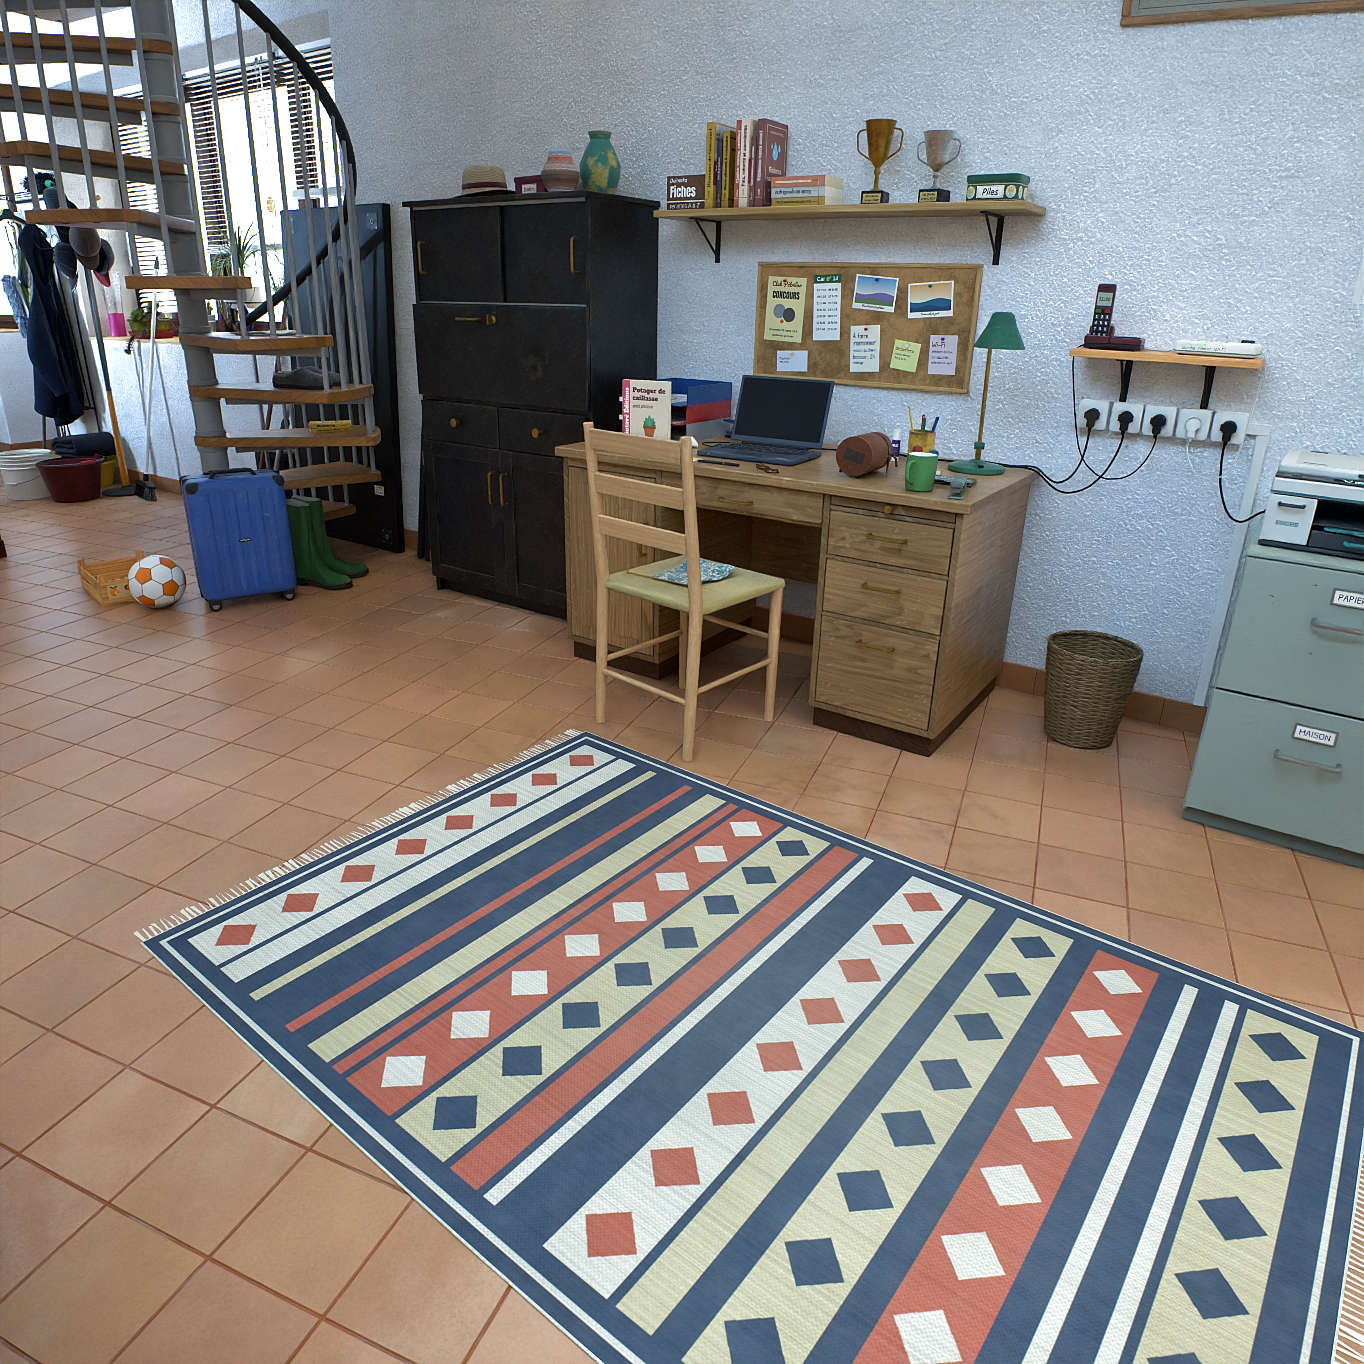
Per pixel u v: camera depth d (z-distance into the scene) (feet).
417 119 12.764
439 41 12.153
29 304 19.973
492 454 11.921
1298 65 7.371
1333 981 5.934
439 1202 4.373
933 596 8.238
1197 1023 5.565
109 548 15.253
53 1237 4.120
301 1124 4.777
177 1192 4.374
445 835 7.380
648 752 8.814
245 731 9.037
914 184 9.386
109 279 18.123
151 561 12.100
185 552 15.082
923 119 9.144
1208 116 7.831
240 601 12.783
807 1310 3.925
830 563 8.716
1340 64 7.216
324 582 13.340
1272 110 7.565
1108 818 7.843
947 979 5.922
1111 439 9.080
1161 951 6.214
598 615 9.000
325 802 7.826
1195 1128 4.834
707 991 5.786
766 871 7.014
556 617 12.390
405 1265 4.082
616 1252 4.161
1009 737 9.283
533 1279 4.031
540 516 11.804
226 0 14.201
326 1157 4.604
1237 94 7.666
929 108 9.081
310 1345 3.737
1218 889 6.896
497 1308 3.921
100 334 18.119
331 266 11.713
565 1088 5.045
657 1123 4.840
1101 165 8.406
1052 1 8.210
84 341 19.801
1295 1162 4.626
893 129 9.021
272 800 7.846
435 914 6.440
